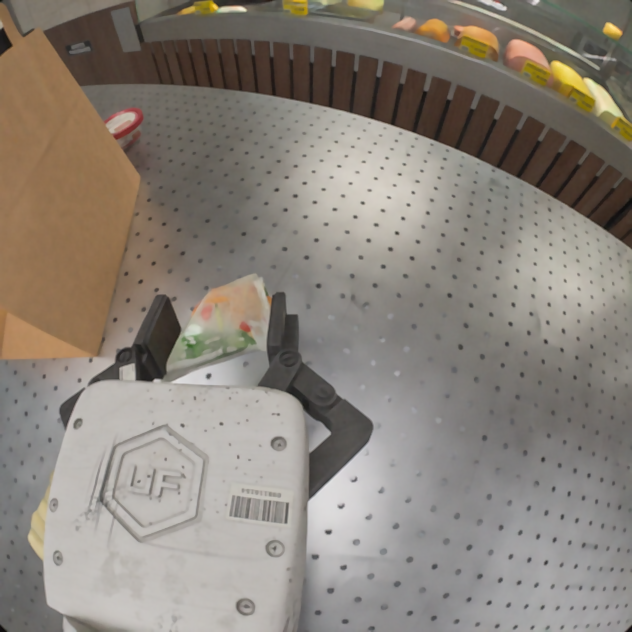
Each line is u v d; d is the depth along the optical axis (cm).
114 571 6.2
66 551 6.4
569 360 28.2
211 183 37.1
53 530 6.8
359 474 24.1
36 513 18.8
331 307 30.3
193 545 7.3
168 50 76.5
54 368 26.7
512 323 30.0
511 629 16.6
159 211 35.2
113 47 82.9
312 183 37.1
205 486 8.7
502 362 28.2
